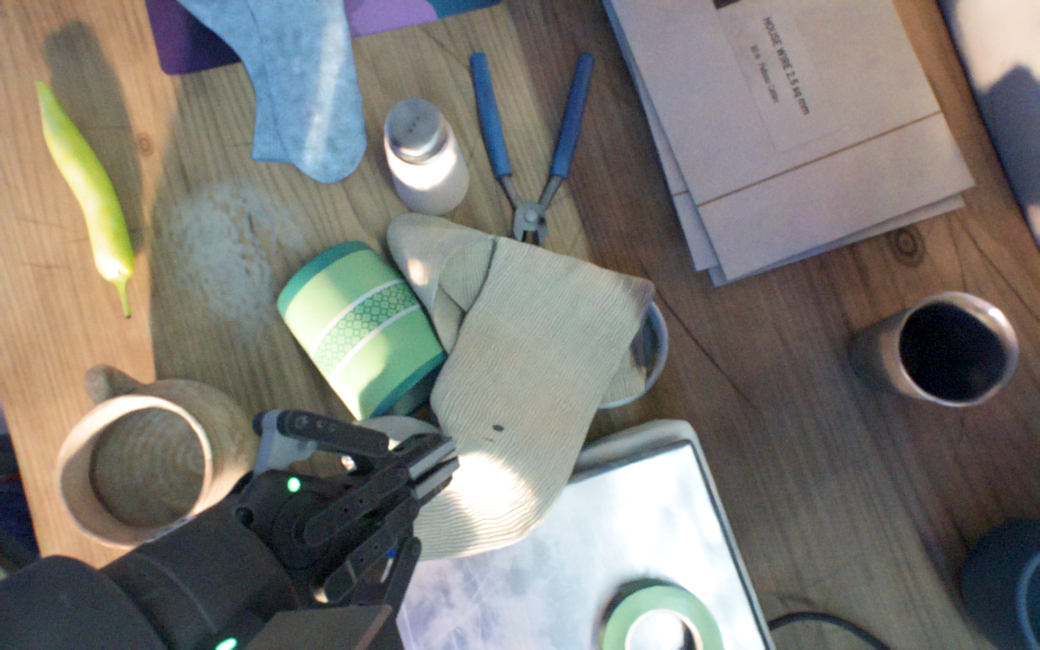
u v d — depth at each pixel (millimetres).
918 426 540
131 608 228
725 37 555
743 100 550
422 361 456
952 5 564
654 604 404
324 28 550
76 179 530
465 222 555
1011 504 535
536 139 562
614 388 521
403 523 350
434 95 565
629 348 532
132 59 568
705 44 554
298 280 473
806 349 546
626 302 499
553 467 423
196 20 567
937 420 541
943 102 565
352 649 199
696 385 543
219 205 556
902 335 544
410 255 477
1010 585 467
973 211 556
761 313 548
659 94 550
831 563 530
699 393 542
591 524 427
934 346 525
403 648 218
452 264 505
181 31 566
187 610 246
